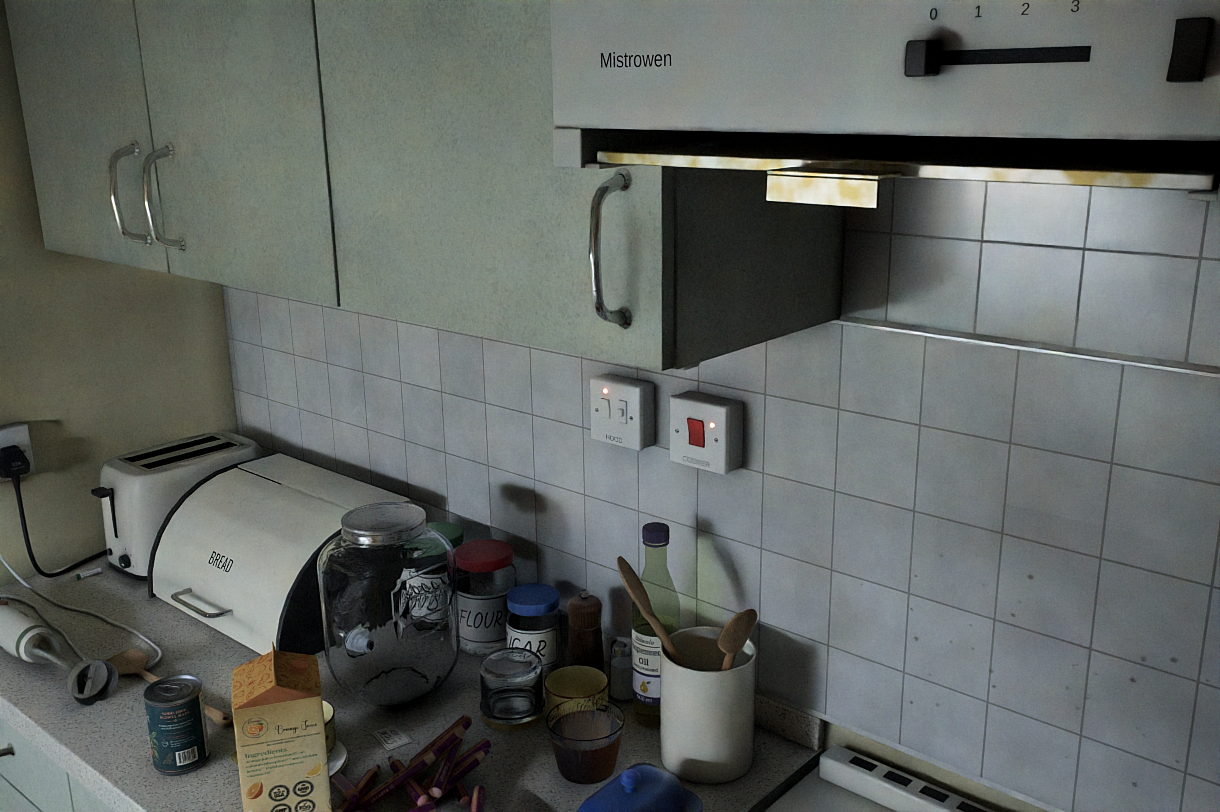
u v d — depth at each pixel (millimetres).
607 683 1477
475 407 1733
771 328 1180
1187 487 1072
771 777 1379
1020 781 1258
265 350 2094
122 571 1962
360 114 1265
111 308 2001
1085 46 611
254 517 1788
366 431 1939
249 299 2091
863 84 700
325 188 1338
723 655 1434
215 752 1451
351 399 1947
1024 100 638
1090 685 1179
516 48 1087
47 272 1910
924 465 1248
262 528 1758
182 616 1818
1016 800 1278
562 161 879
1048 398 1140
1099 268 1080
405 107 1212
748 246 1122
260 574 1699
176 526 1863
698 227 1055
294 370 2045
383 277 1303
